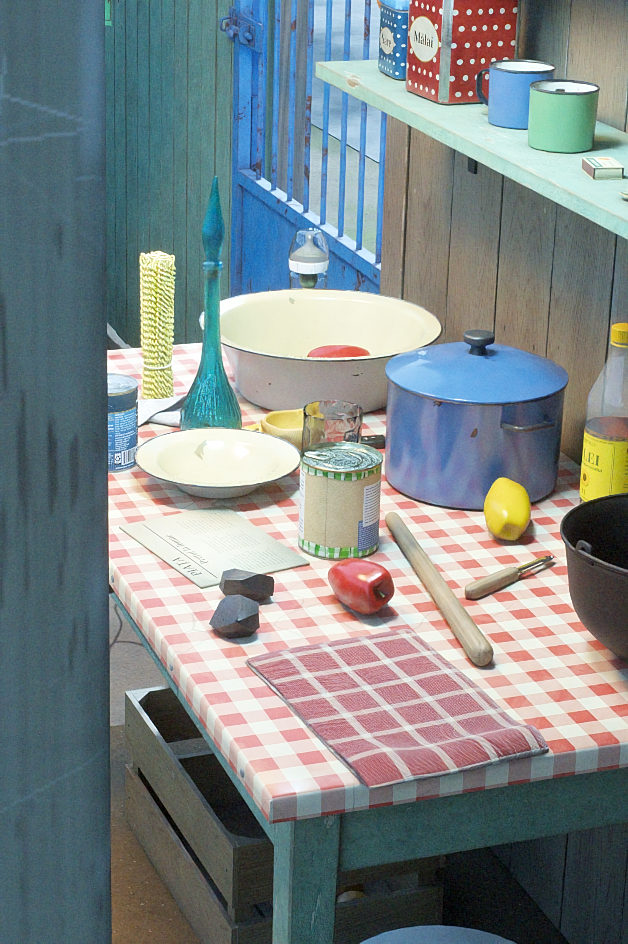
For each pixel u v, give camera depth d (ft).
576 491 9.167
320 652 7.537
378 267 12.517
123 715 12.350
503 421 8.765
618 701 7.301
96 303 0.616
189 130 16.383
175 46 16.504
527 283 9.873
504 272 10.100
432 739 6.957
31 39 0.580
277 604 7.977
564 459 9.536
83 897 0.683
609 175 7.973
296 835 6.908
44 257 0.603
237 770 6.923
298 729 7.044
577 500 9.067
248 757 6.854
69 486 0.631
